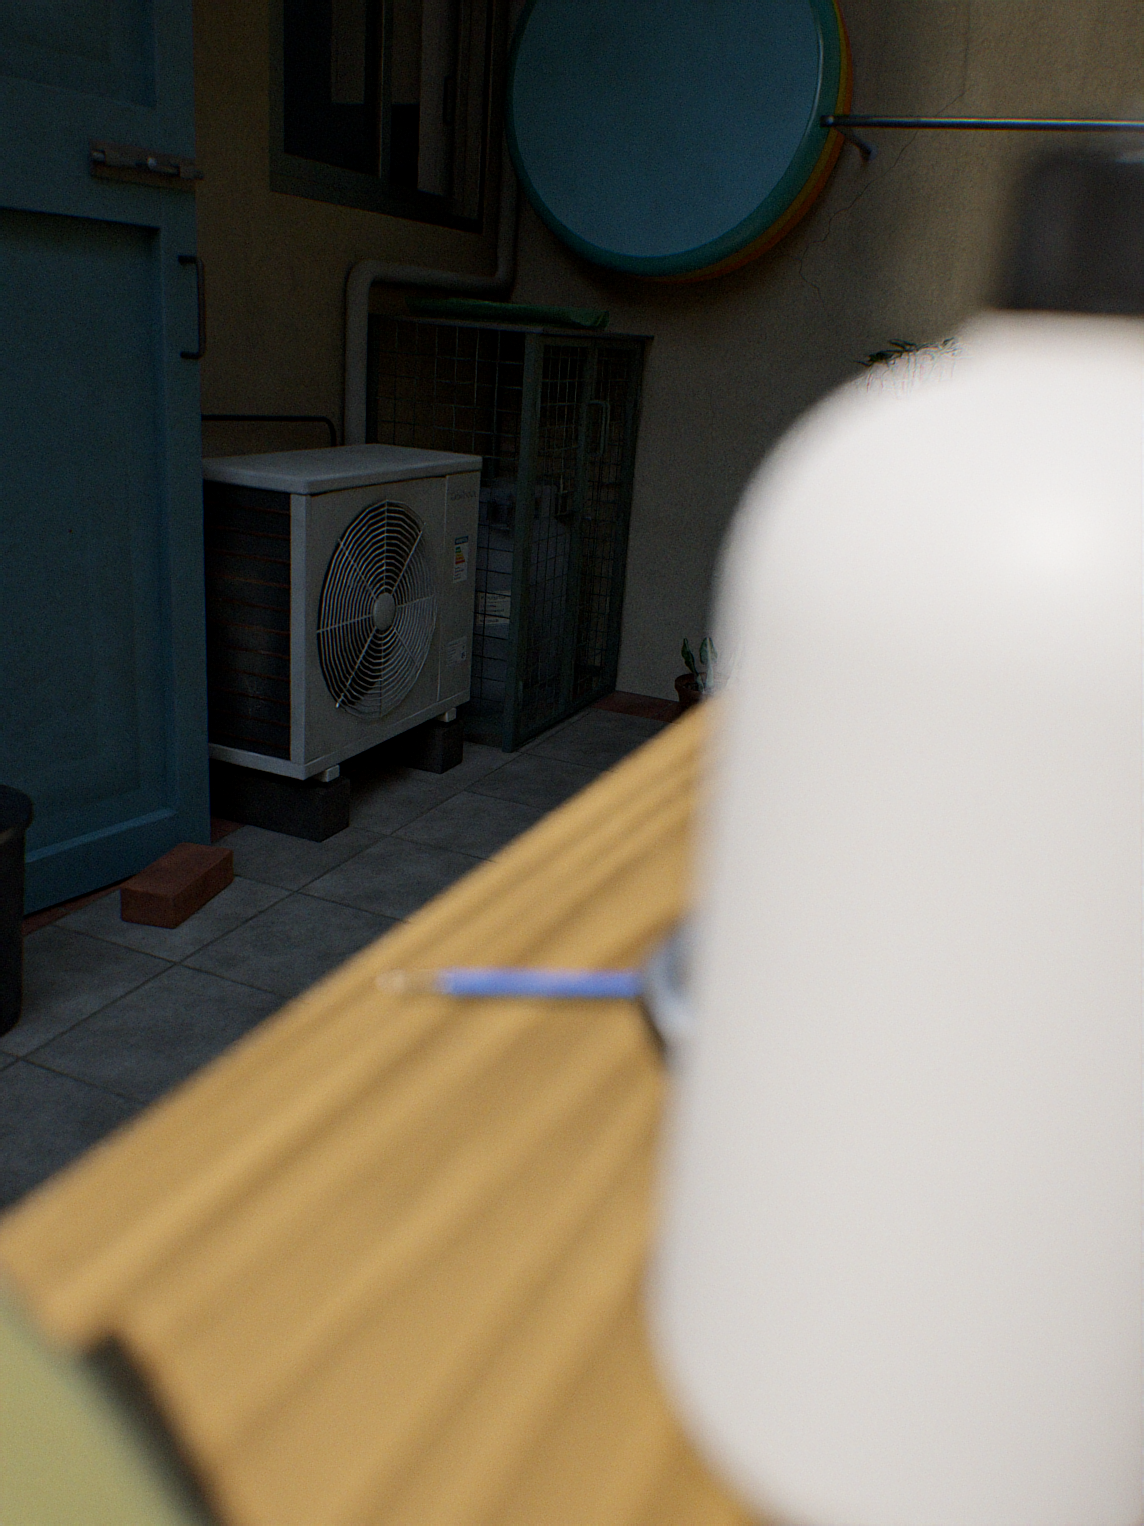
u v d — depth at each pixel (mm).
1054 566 108
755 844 134
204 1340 184
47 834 2014
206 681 2181
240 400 2471
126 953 1914
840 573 120
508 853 362
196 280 1970
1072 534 108
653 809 404
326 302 2666
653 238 2900
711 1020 146
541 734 3084
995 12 2742
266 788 2376
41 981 1818
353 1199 216
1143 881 112
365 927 2054
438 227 3014
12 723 1914
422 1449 169
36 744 1958
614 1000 287
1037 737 110
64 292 1814
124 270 1892
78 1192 212
